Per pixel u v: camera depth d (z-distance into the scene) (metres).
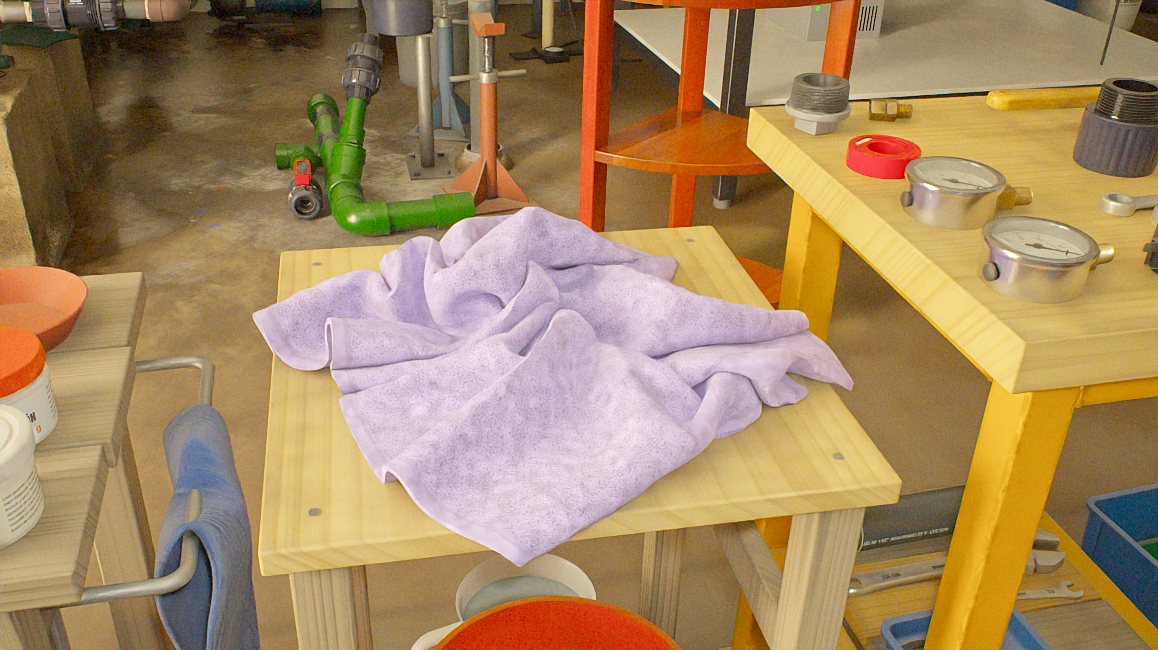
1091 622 1.035
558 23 3.811
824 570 0.700
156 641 0.999
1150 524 1.327
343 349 0.700
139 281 0.852
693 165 1.678
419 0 2.332
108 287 0.842
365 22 3.745
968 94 3.223
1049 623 1.033
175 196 2.392
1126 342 0.627
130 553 0.945
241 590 0.708
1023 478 0.706
